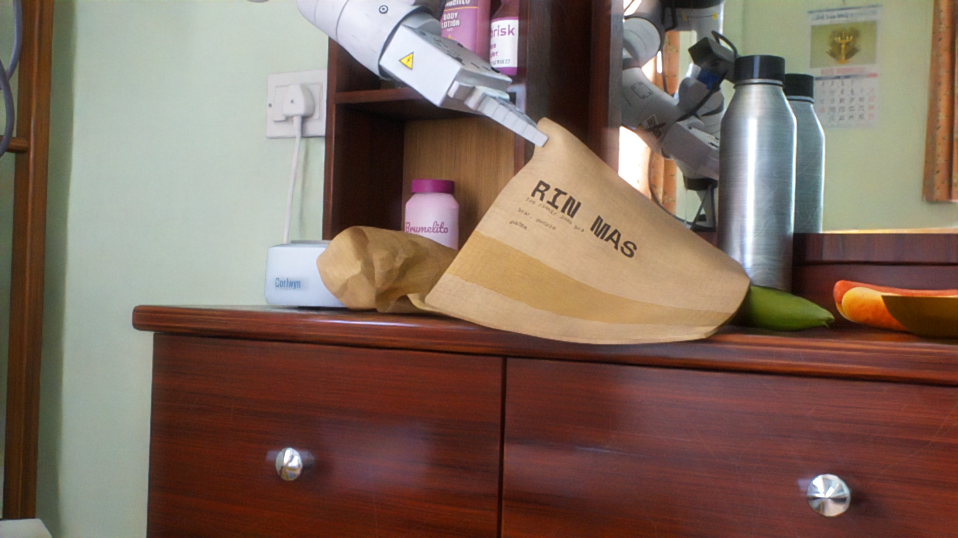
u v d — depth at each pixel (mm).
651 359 840
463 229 1397
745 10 1205
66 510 1778
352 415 993
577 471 884
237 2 1627
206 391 1079
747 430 817
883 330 1016
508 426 915
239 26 1623
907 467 762
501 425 920
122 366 1724
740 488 819
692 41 1233
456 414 940
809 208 1166
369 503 981
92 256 1763
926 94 1112
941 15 1107
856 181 1143
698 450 835
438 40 998
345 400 997
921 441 758
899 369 752
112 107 1750
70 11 1803
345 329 979
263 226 1591
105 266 1748
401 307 1033
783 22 1184
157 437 1109
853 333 909
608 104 1283
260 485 1042
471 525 930
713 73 1221
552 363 897
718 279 934
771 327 904
